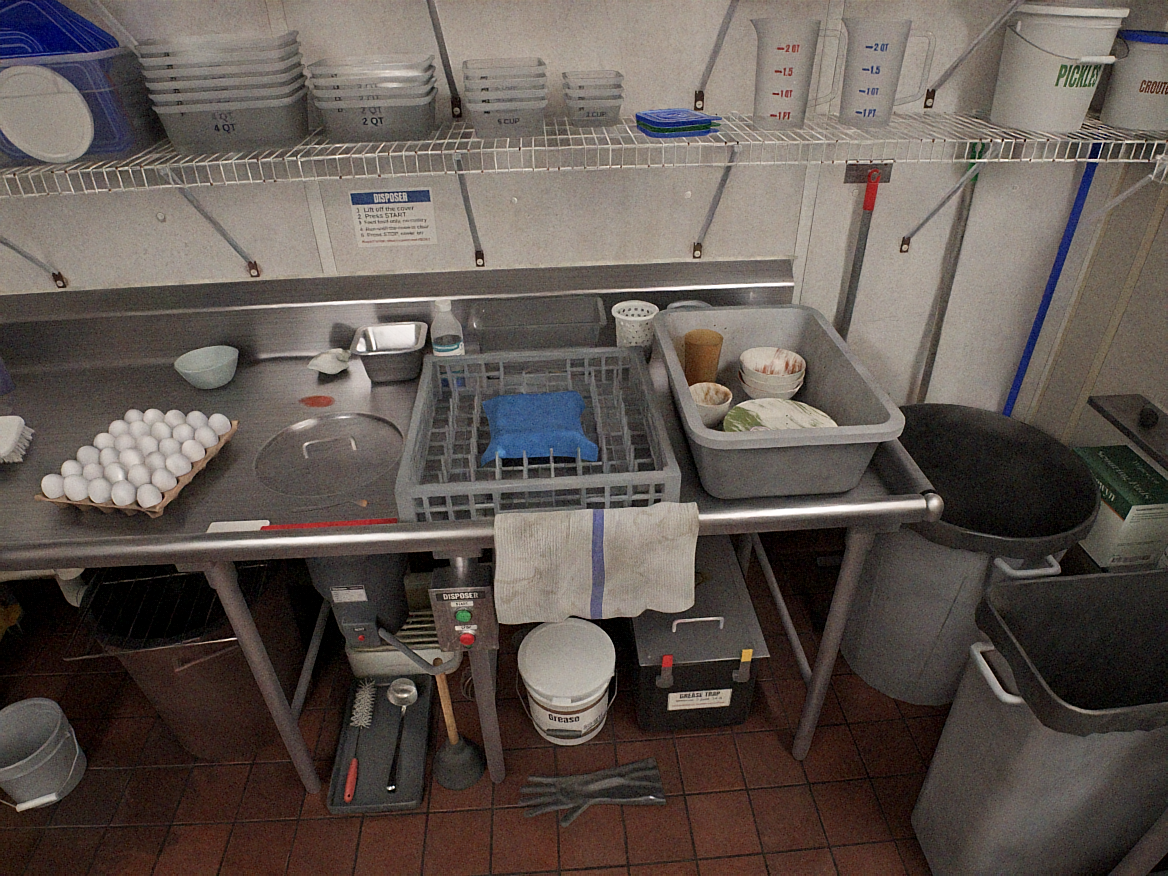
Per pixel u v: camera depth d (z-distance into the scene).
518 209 1.757
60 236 1.708
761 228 1.826
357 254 1.792
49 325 1.765
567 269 1.838
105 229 1.708
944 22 1.578
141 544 1.177
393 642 1.651
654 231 1.812
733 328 1.660
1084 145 1.753
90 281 1.777
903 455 1.352
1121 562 1.739
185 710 1.695
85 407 1.672
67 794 1.755
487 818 1.713
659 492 1.363
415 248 1.794
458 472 1.428
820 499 1.352
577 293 1.822
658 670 1.724
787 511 1.229
